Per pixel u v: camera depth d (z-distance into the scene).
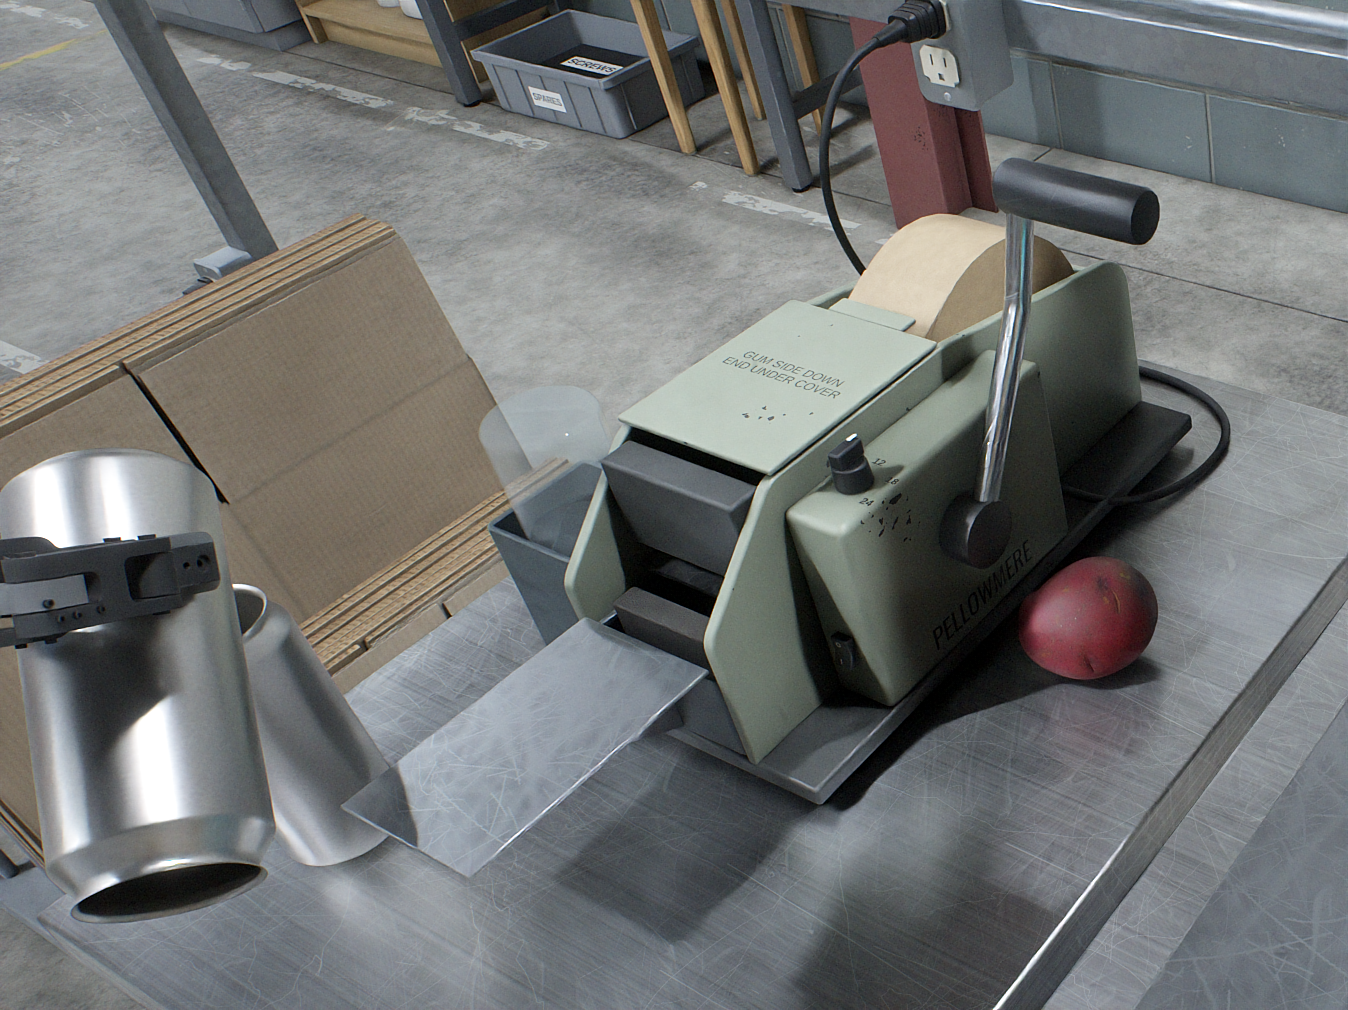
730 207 3.226
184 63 3.980
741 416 0.850
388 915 0.827
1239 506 1.079
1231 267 2.952
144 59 1.800
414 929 0.819
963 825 0.861
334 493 1.616
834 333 0.915
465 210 3.259
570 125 3.569
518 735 0.792
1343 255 2.973
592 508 0.854
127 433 1.435
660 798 0.885
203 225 3.247
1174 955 0.563
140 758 0.510
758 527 0.814
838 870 0.840
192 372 1.473
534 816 0.749
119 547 0.478
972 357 0.940
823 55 3.577
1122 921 0.686
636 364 2.754
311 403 1.579
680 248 3.092
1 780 1.399
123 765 0.507
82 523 0.533
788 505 0.830
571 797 0.888
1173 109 3.163
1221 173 3.202
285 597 1.591
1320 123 3.004
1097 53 1.090
